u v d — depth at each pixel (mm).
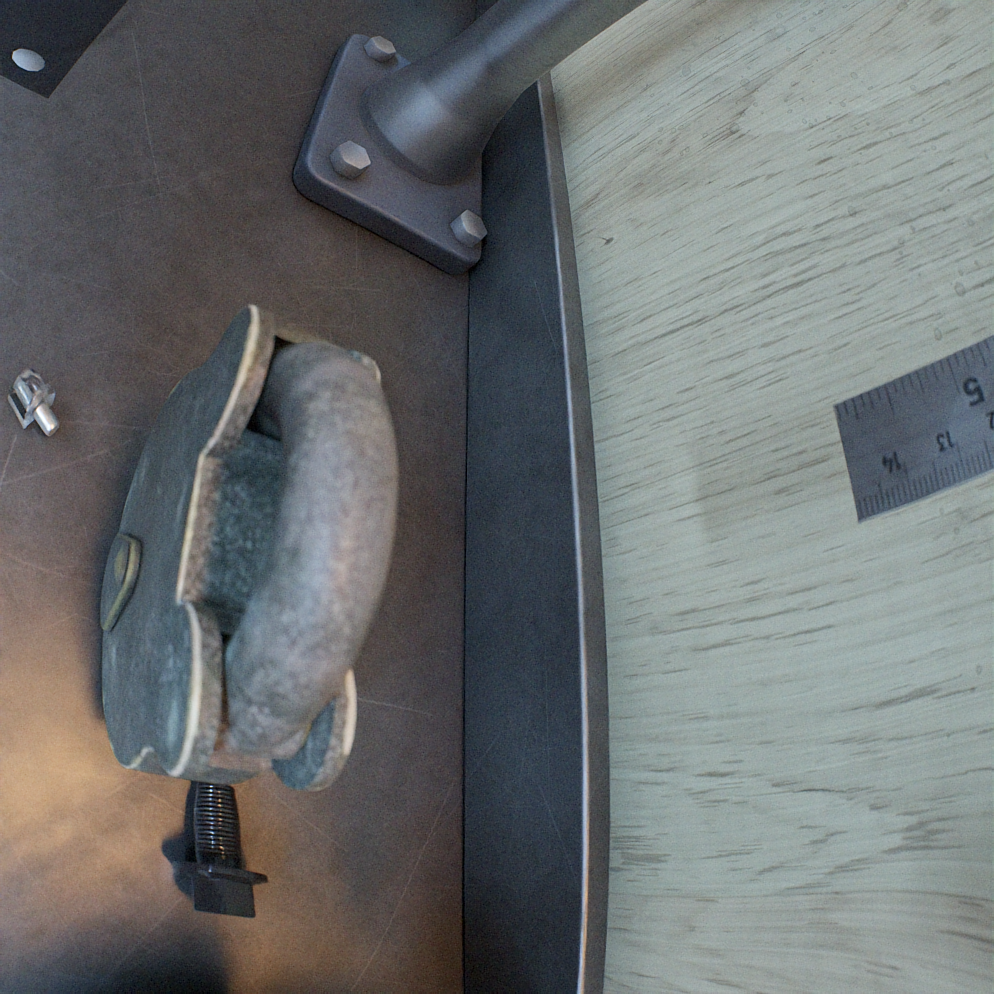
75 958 93
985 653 100
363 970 138
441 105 221
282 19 237
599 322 227
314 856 146
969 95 125
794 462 155
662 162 222
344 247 222
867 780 113
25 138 139
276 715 66
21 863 93
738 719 146
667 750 159
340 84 231
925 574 119
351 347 211
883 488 84
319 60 245
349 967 135
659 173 222
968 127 124
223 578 82
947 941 86
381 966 142
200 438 87
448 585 209
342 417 69
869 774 113
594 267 237
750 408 170
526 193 250
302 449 67
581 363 210
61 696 116
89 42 161
